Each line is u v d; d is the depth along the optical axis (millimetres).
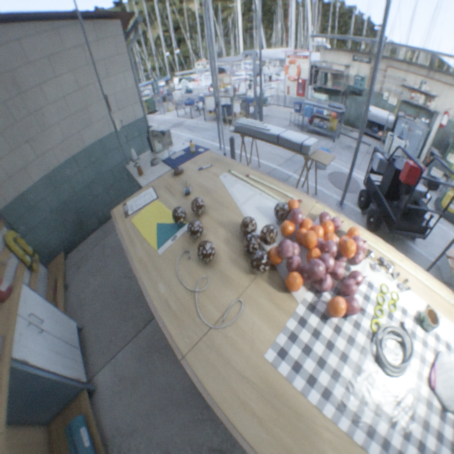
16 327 628
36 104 1151
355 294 660
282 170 3022
